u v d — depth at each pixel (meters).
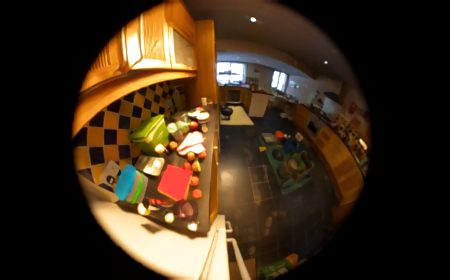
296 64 1.055
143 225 0.103
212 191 0.490
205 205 0.266
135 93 0.318
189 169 0.393
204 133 0.607
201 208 0.254
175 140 0.538
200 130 0.635
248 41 0.919
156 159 0.398
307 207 0.563
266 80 2.795
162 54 0.171
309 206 0.557
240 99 3.181
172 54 0.233
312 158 1.266
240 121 2.374
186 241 0.121
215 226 0.333
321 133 1.178
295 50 0.597
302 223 0.395
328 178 0.738
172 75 0.332
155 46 0.109
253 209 0.803
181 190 0.299
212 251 0.091
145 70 0.145
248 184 1.096
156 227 0.142
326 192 0.550
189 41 0.325
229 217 0.746
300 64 1.007
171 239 0.104
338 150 0.610
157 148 0.325
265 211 0.750
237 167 1.326
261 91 2.009
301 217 0.484
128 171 0.213
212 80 0.843
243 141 1.778
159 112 0.654
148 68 0.140
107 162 0.134
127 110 0.285
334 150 0.734
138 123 0.405
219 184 1.115
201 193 0.288
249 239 0.469
